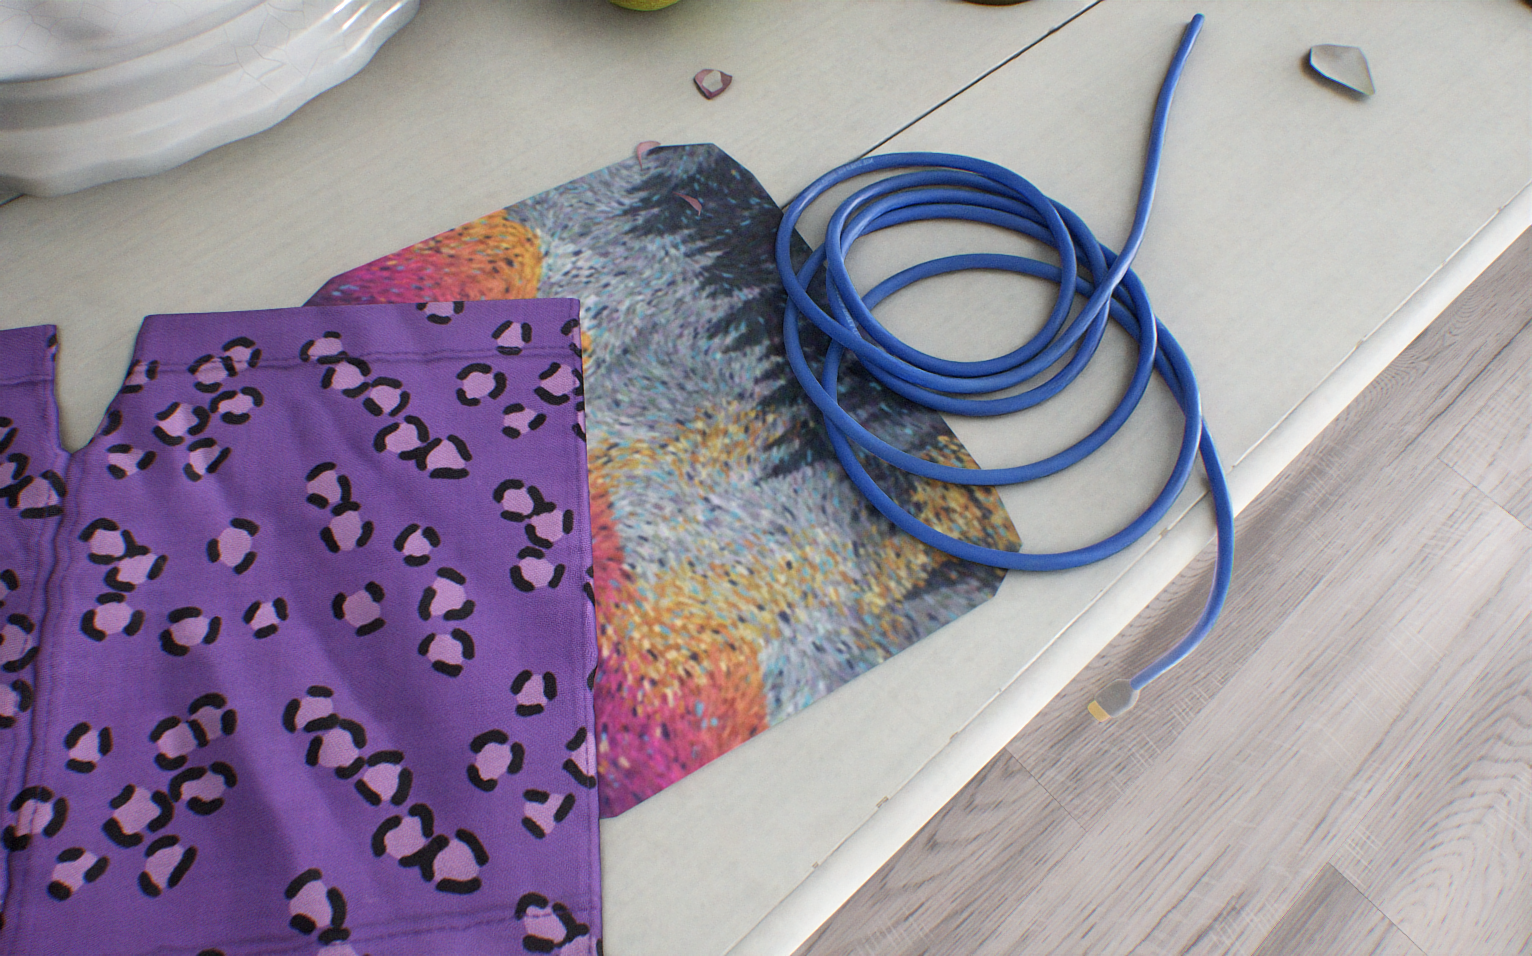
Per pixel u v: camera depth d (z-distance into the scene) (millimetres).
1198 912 1099
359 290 345
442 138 379
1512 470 1365
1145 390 342
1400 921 1103
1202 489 326
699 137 384
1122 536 312
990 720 292
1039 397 334
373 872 262
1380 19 432
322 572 298
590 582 300
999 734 293
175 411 320
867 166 376
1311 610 1261
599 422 326
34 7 281
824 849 272
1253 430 337
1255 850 1130
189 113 361
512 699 283
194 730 277
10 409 317
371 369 328
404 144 377
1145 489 325
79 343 333
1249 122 401
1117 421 330
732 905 265
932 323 350
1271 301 361
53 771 270
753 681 291
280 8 366
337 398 323
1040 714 1189
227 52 360
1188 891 1108
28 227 353
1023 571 311
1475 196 388
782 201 372
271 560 300
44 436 312
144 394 322
